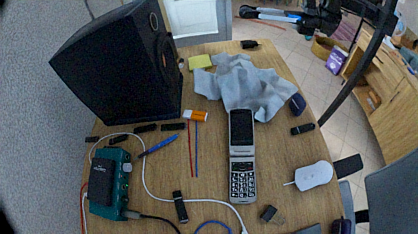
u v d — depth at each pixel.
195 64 0.492
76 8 0.288
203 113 0.372
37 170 0.145
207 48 0.564
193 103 0.408
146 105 0.326
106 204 0.199
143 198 0.265
